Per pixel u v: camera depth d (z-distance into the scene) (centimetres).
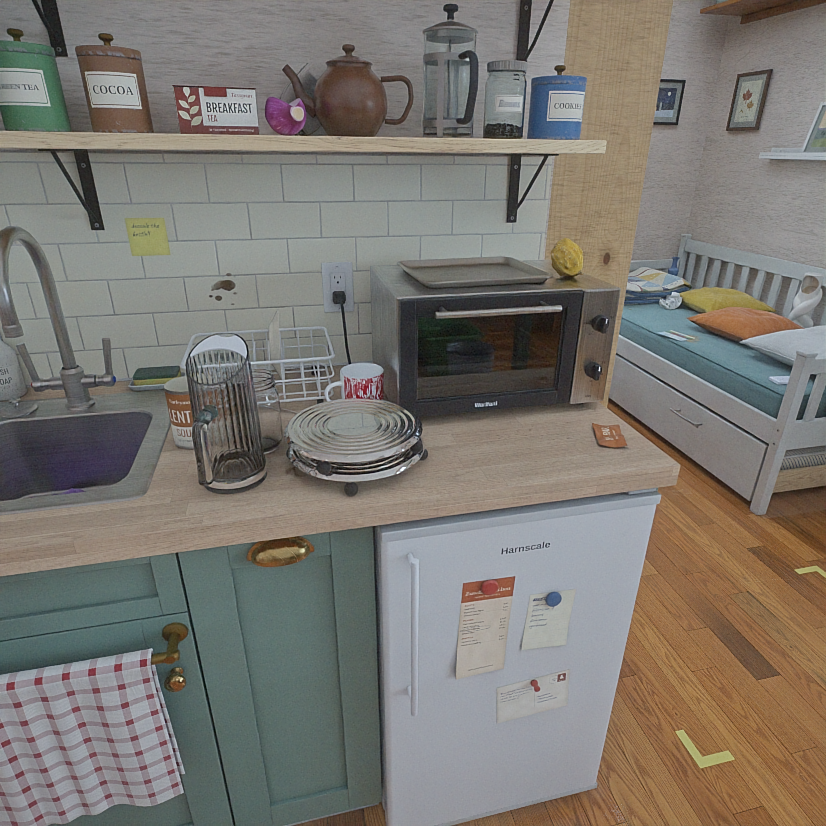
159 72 108.0
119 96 92.5
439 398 107.8
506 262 126.6
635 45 133.8
